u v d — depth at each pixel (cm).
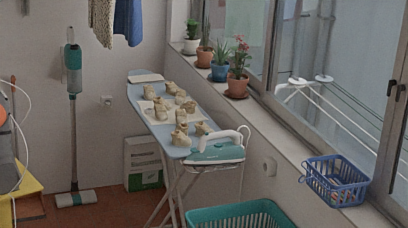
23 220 405.6
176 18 406.3
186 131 317.7
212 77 356.3
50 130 417.2
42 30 389.5
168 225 406.0
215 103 353.6
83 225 404.9
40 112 409.9
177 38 412.0
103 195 437.2
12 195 295.2
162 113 333.0
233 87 332.7
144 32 413.3
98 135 430.8
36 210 415.9
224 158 296.5
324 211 260.5
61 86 407.9
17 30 384.2
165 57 423.7
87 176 440.2
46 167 426.6
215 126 331.6
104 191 441.8
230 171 344.1
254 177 317.6
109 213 418.4
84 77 411.0
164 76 429.6
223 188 355.4
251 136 316.0
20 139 412.3
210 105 360.6
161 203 358.3
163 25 416.0
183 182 415.9
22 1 372.8
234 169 339.0
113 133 434.2
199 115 342.2
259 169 311.5
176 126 319.1
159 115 332.7
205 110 368.2
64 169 431.9
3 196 294.1
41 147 419.7
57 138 421.2
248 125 317.9
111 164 443.2
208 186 376.0
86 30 399.2
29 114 407.8
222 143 300.9
